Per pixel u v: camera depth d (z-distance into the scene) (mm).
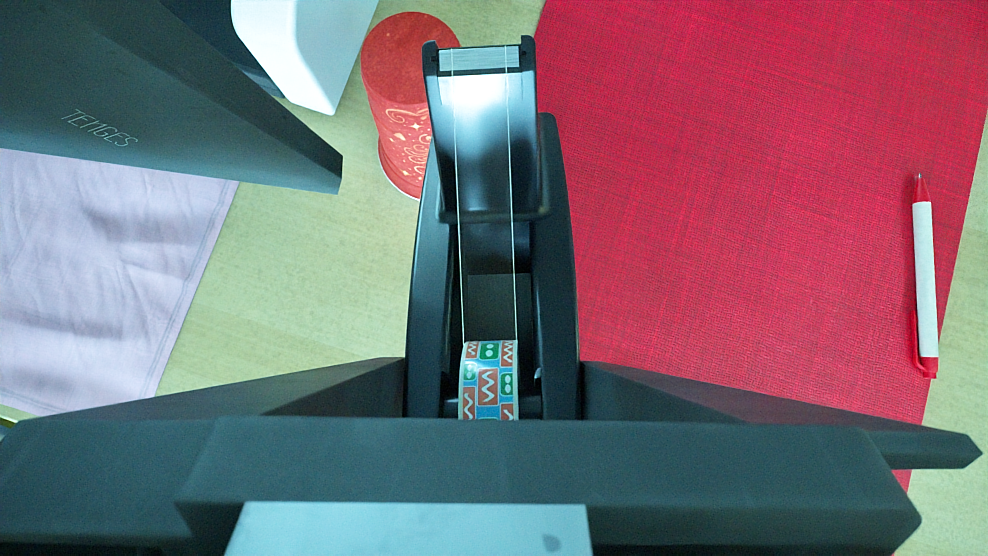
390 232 356
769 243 363
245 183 356
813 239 364
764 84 378
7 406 332
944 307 362
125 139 113
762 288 358
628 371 109
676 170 367
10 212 346
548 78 372
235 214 353
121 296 342
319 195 357
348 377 84
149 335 340
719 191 366
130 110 104
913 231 368
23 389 333
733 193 366
